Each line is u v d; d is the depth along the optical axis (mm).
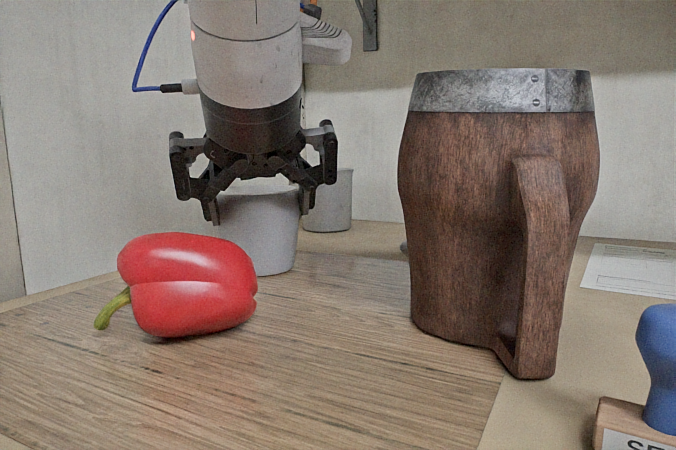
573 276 461
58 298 407
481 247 282
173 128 597
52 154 462
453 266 294
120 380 266
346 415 231
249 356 295
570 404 238
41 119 451
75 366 282
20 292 437
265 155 394
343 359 291
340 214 692
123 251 295
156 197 581
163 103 580
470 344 303
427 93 286
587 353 295
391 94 752
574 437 212
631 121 612
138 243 295
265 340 319
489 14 668
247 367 281
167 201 597
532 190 244
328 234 680
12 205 426
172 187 603
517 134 258
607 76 616
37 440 211
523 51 656
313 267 502
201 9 275
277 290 426
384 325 343
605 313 362
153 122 569
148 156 566
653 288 419
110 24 508
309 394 250
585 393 248
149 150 567
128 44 530
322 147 408
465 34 687
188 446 207
